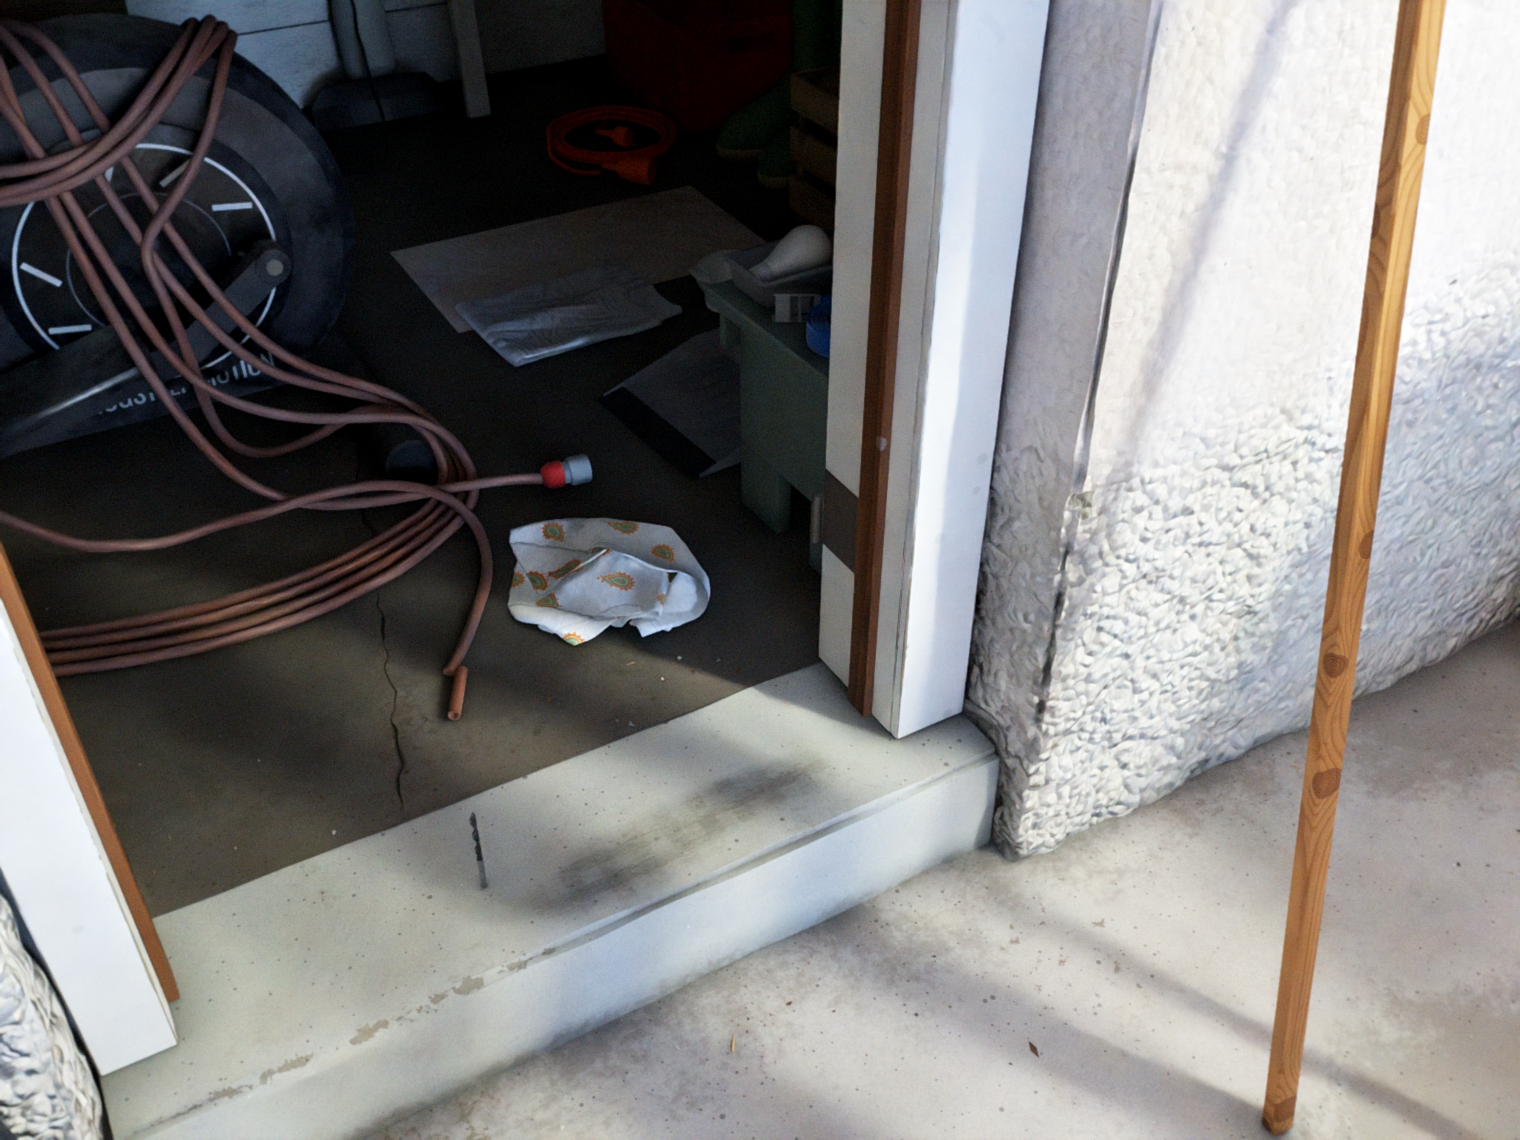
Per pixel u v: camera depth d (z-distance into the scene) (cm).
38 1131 100.0
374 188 255.3
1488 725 166.7
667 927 131.5
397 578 165.9
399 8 279.9
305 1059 116.7
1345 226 119.9
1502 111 122.4
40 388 159.5
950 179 108.9
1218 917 144.5
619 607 158.8
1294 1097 123.7
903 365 121.8
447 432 180.3
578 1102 128.1
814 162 228.7
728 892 133.0
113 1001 110.7
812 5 255.6
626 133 268.4
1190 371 119.7
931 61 105.5
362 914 127.9
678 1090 129.0
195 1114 113.2
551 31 297.9
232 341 168.0
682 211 247.4
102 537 172.2
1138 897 146.5
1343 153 114.5
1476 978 138.7
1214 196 109.8
